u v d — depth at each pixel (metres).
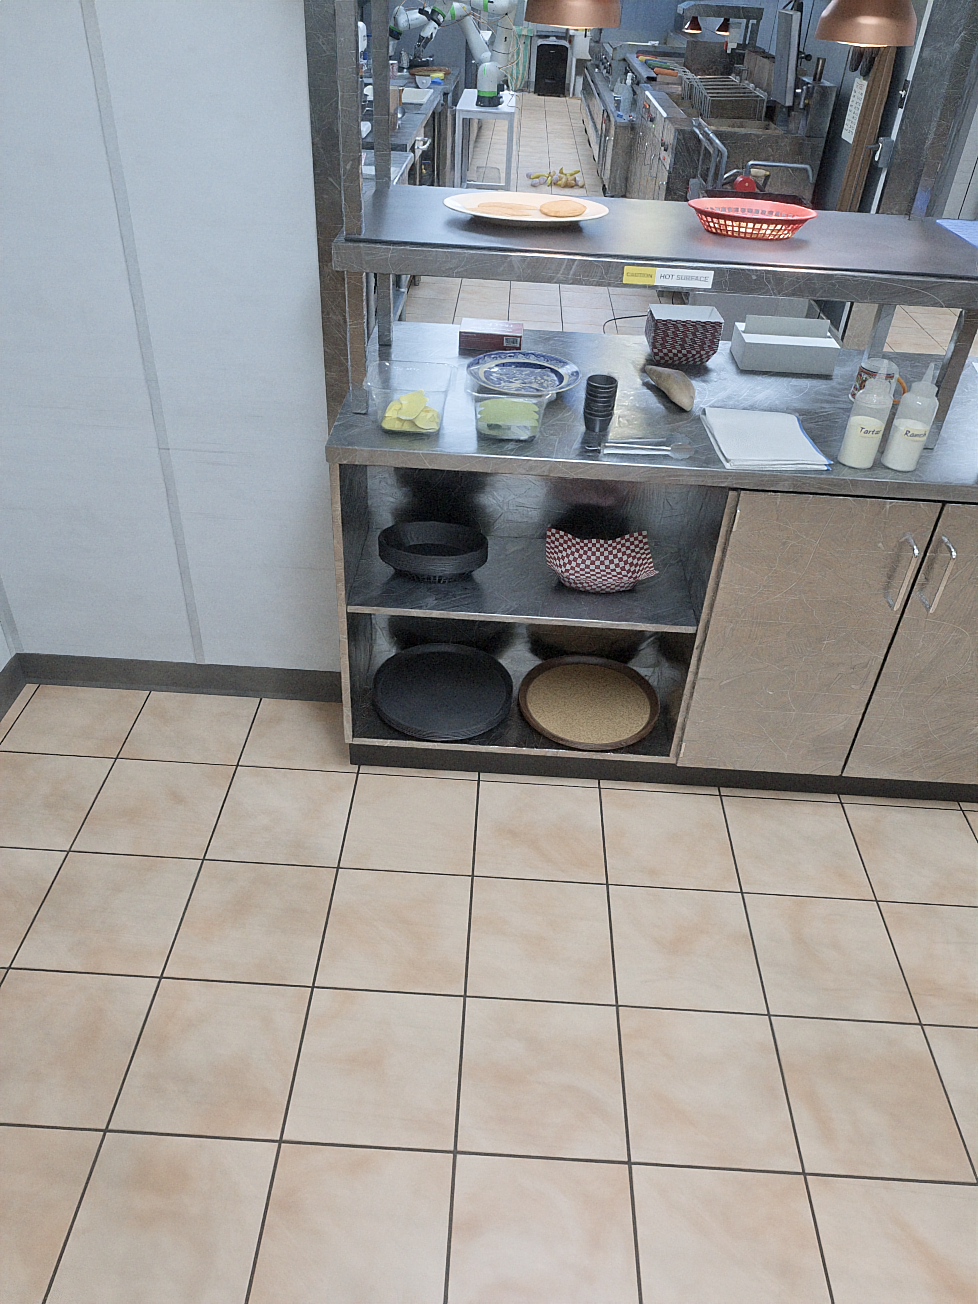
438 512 2.285
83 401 2.096
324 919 2.013
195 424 2.119
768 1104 1.735
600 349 2.281
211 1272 1.474
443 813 2.274
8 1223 1.515
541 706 2.366
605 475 1.795
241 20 1.658
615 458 1.795
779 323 2.235
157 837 2.171
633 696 2.415
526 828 2.248
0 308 1.978
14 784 2.282
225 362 2.030
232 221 1.858
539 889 2.105
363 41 4.289
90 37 1.679
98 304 1.966
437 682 2.405
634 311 5.528
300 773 2.358
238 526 2.273
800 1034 1.851
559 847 2.206
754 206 1.894
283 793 2.301
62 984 1.860
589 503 2.255
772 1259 1.528
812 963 1.984
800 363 2.204
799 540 1.873
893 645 2.018
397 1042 1.797
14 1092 1.684
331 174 1.797
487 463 1.790
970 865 2.223
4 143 1.790
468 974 1.922
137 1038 1.781
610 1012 1.870
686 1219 1.570
